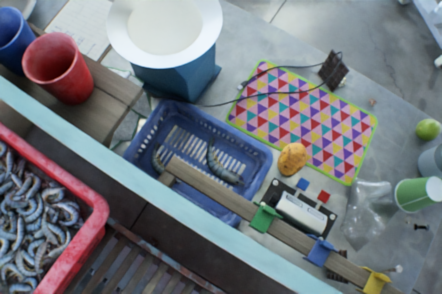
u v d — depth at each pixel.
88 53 0.881
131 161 0.774
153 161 0.793
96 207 0.876
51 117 0.361
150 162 0.809
